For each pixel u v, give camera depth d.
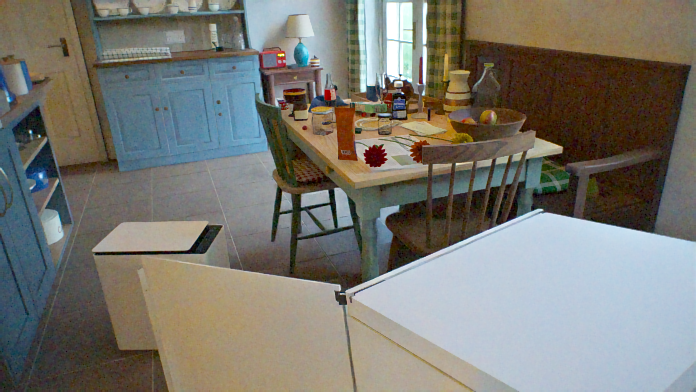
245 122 4.395
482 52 2.982
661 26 1.947
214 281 1.133
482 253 1.025
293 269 2.529
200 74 4.128
